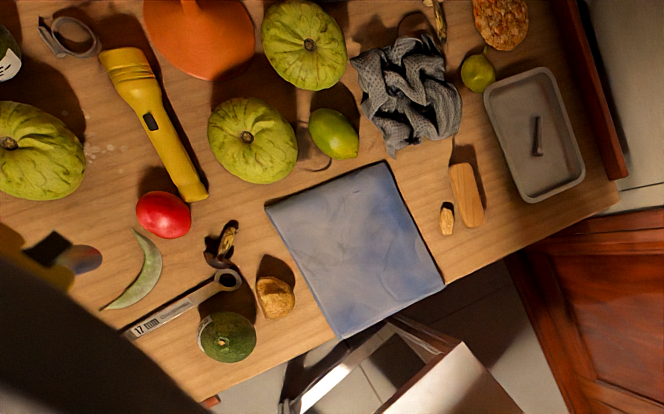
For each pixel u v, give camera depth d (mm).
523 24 875
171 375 215
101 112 680
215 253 766
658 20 814
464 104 878
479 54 873
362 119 816
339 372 1584
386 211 851
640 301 1445
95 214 698
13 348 159
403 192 864
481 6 843
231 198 761
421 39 830
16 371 157
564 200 994
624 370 1742
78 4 651
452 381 1067
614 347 1718
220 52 698
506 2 854
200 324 736
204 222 753
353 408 1755
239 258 781
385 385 1787
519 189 925
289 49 695
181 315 763
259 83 748
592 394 2057
